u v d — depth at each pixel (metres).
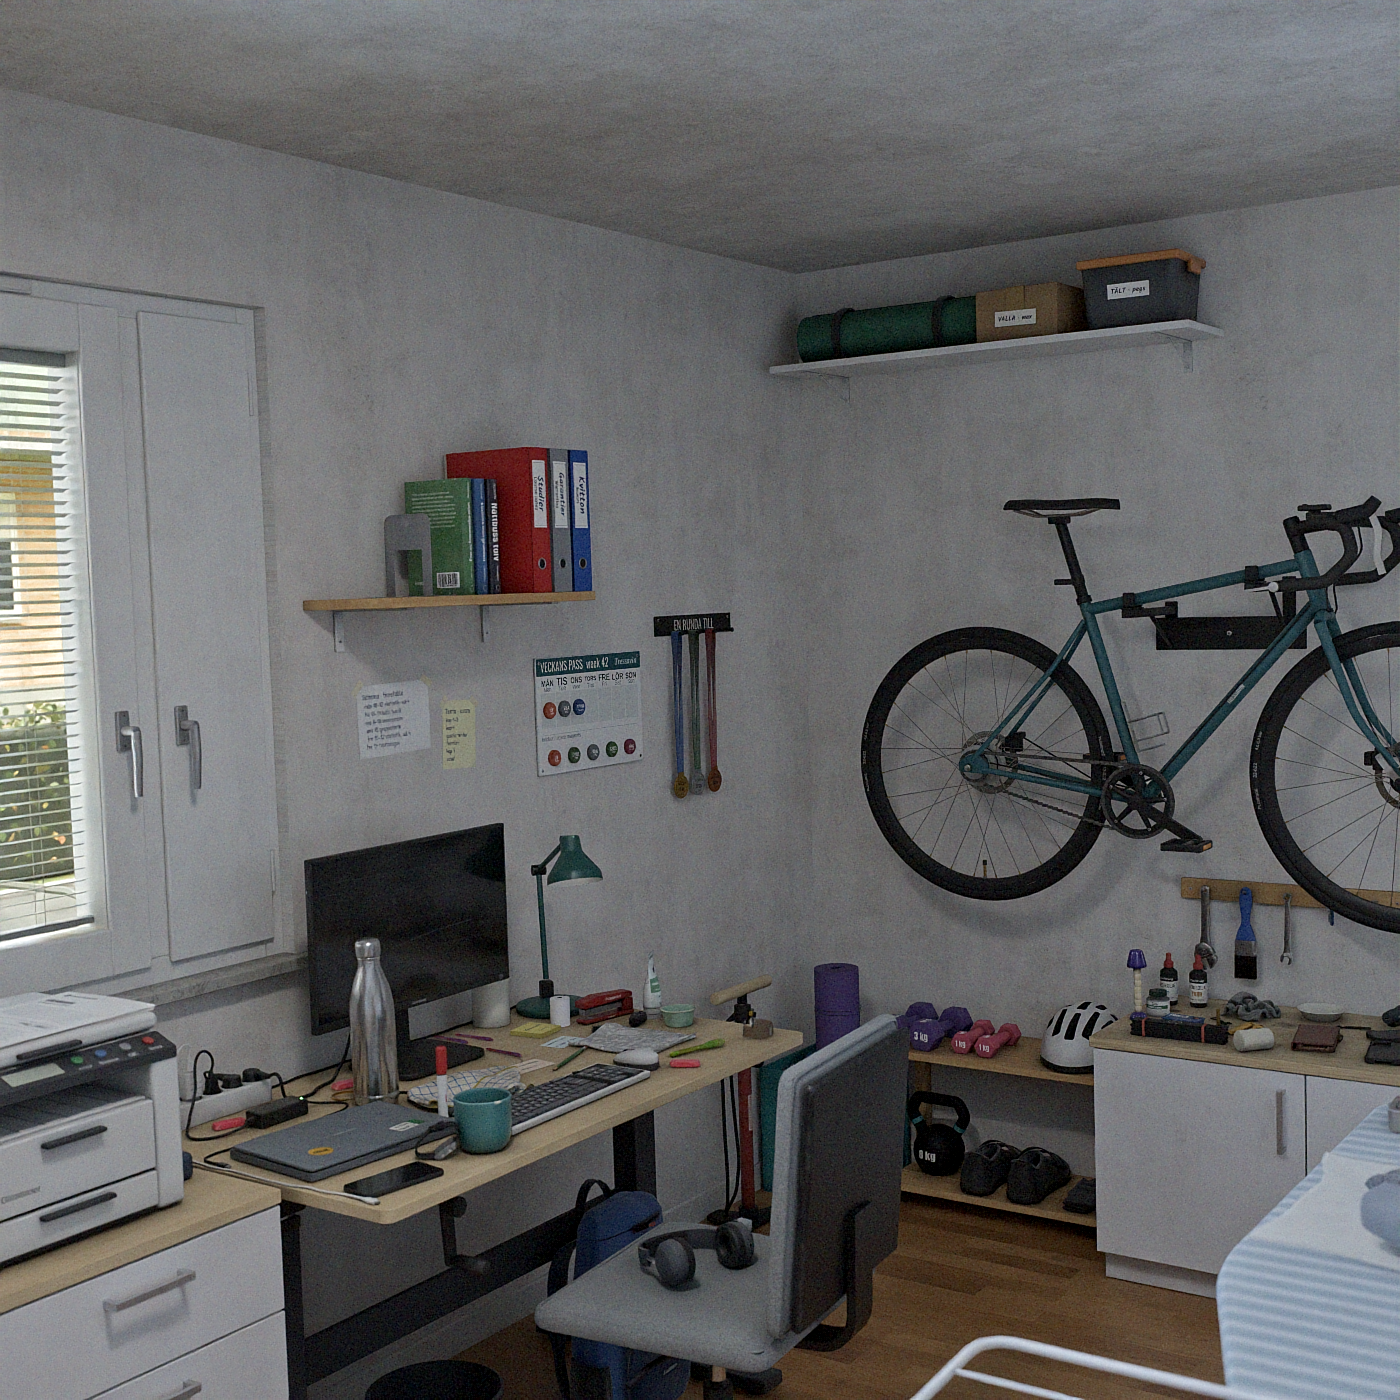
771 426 4.885
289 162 3.456
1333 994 4.275
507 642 3.996
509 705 4.004
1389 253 4.083
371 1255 3.670
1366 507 3.688
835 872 5.047
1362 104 3.335
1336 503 4.190
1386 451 4.117
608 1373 3.445
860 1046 2.953
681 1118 4.571
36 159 2.999
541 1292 4.107
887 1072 2.996
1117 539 4.502
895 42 2.856
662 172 3.704
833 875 5.052
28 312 3.009
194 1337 2.621
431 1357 3.809
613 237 4.297
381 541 3.671
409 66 2.901
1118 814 4.553
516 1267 3.504
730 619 4.730
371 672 3.651
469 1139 2.907
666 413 4.483
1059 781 4.314
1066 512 4.575
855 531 4.932
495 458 3.721
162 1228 2.594
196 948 3.314
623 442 4.339
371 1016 3.167
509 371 3.992
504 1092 2.974
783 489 4.939
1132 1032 4.095
